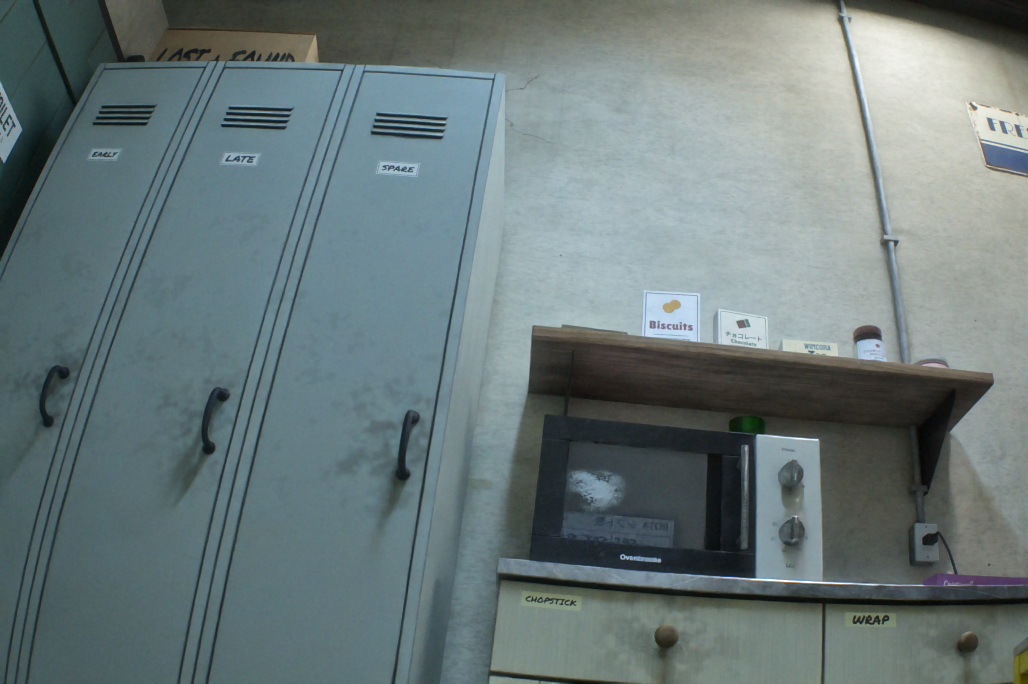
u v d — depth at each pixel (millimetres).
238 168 1569
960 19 2682
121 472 1265
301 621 1168
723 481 1408
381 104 1654
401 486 1275
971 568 1726
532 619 1231
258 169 1568
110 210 1518
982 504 1802
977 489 1820
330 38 2477
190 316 1407
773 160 2279
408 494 1269
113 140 1607
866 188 2246
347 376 1361
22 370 1345
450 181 1560
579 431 1446
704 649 1213
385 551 1225
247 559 1208
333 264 1465
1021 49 2635
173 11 2561
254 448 1296
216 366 1363
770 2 2631
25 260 1459
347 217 1515
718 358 1712
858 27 2598
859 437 1882
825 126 2355
